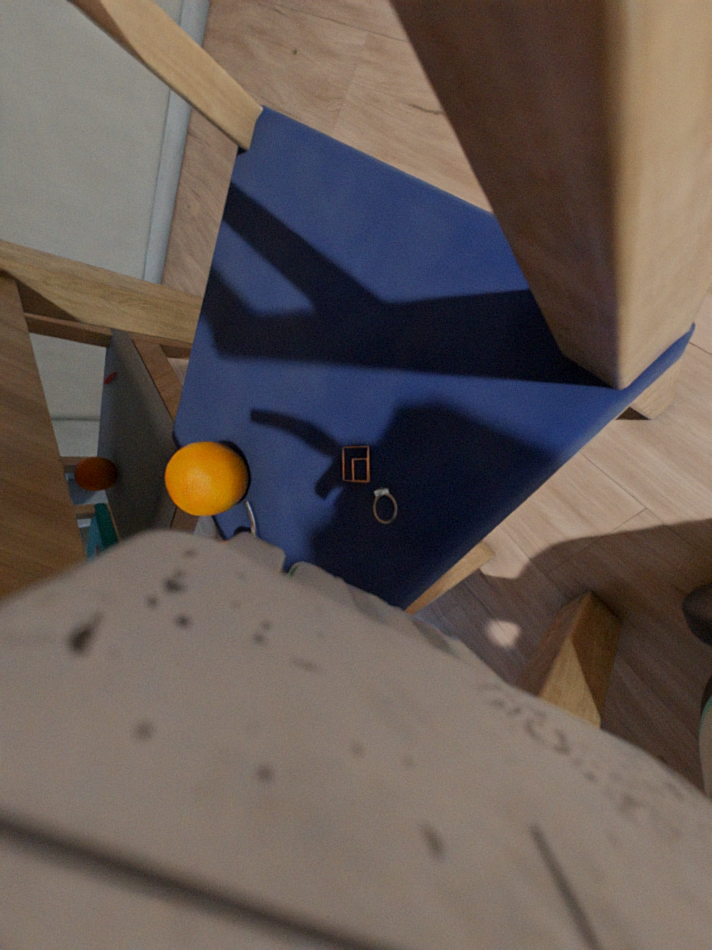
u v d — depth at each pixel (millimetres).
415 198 198
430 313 197
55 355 1685
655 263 62
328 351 258
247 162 306
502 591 662
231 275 343
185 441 466
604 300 71
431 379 201
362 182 221
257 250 308
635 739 538
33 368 330
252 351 330
